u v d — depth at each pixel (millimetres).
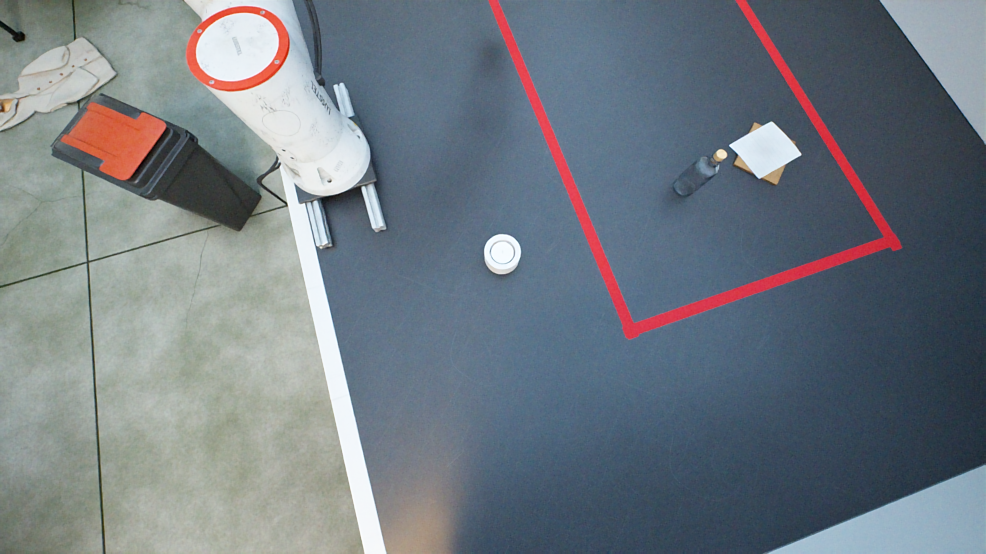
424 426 505
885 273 552
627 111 620
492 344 531
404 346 531
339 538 1251
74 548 1248
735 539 471
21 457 1316
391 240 568
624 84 632
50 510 1276
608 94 628
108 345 1407
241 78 357
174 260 1485
